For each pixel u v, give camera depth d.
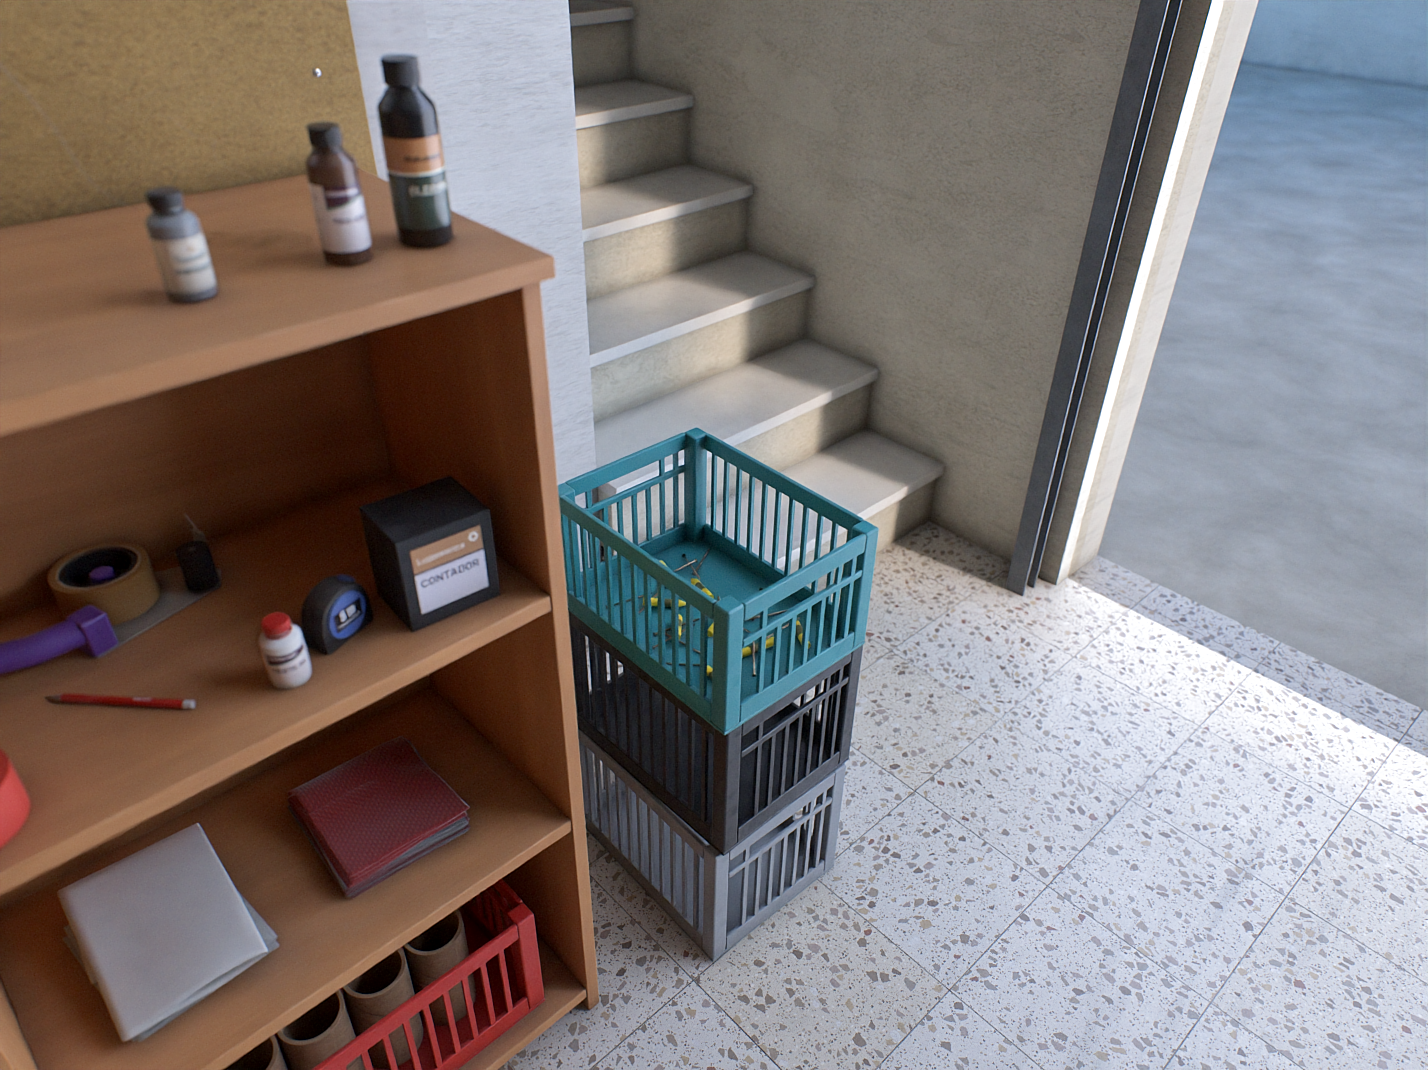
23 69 0.969
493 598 1.191
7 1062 0.961
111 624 1.136
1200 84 1.993
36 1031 1.172
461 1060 1.536
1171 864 1.939
